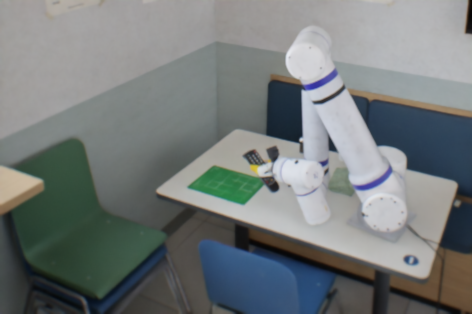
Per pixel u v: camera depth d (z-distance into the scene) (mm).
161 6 2824
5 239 2129
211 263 1949
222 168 2512
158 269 2274
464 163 2765
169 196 2285
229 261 1895
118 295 2042
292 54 1756
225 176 2444
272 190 2119
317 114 1990
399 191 1872
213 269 1960
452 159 2789
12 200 1723
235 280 1929
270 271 1821
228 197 2282
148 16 2739
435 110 2821
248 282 1899
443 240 2492
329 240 2022
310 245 2013
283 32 3126
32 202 2136
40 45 2158
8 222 2132
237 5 3220
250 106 3361
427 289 2612
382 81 2927
